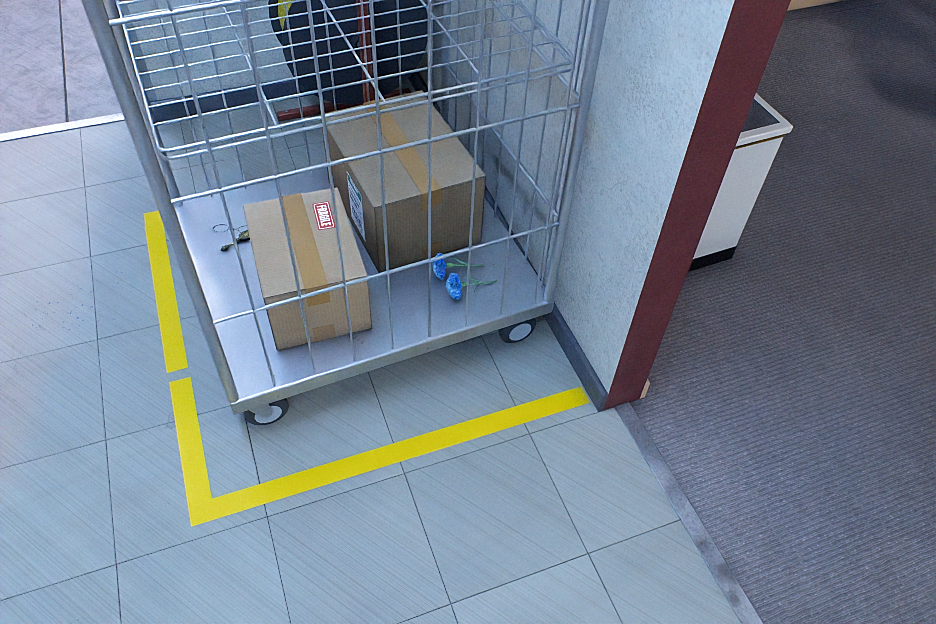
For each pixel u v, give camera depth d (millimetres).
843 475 1726
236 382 1631
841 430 1804
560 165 1698
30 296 1981
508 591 1527
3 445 1698
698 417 1813
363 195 1739
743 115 1213
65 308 1959
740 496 1682
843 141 2546
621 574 1559
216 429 1744
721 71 1123
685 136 1219
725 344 1961
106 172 2309
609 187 1505
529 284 1848
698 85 1154
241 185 1217
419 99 1955
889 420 1827
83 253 2087
